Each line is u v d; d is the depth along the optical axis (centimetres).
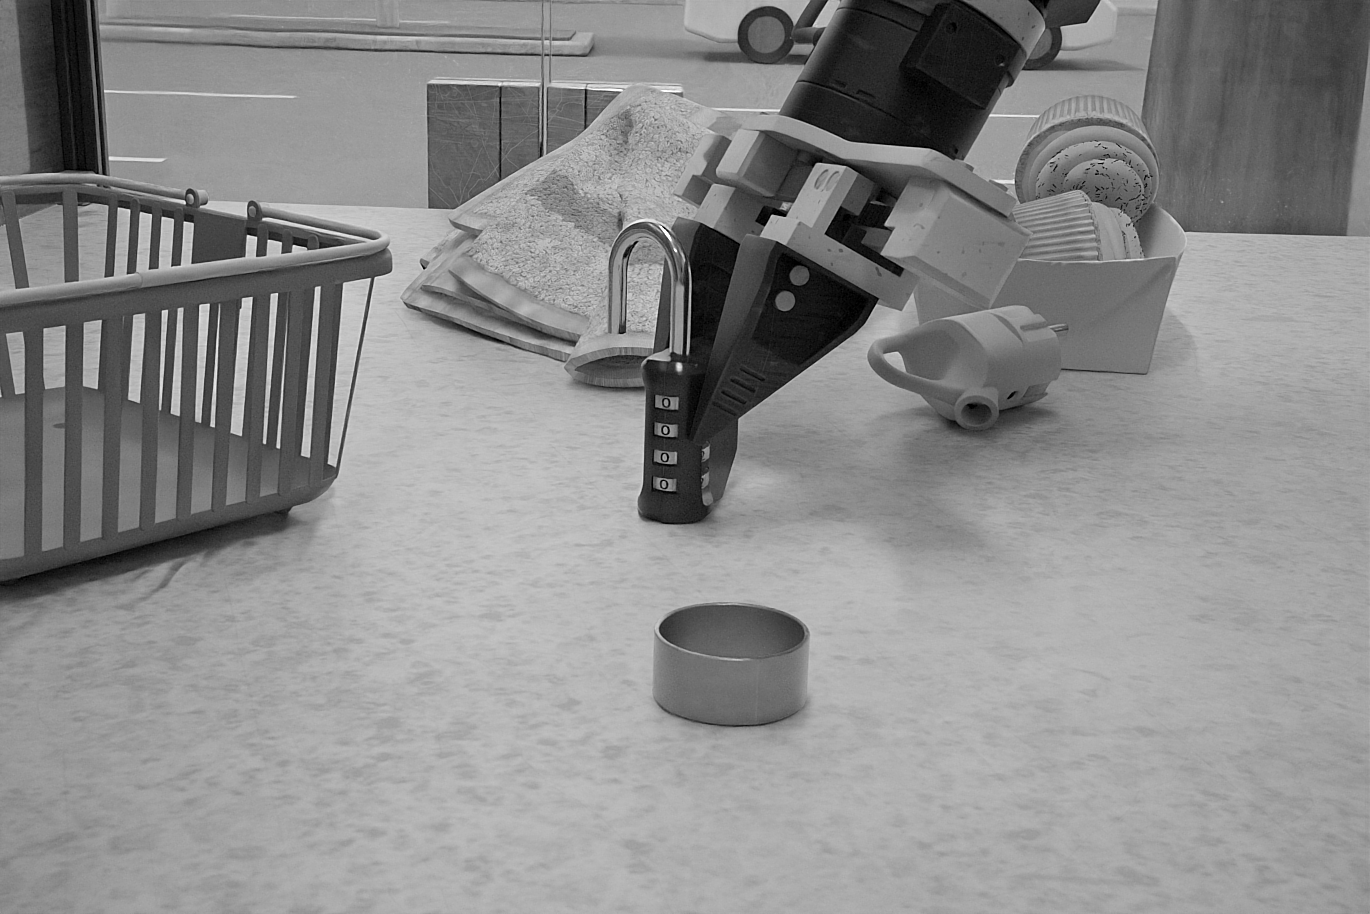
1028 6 51.8
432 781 37.0
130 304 44.8
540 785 36.9
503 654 43.3
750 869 33.9
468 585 47.7
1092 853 34.8
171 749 38.1
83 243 93.9
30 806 35.7
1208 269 95.0
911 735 39.6
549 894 32.8
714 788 37.0
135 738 38.6
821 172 50.7
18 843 34.3
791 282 49.7
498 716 40.0
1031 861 34.5
